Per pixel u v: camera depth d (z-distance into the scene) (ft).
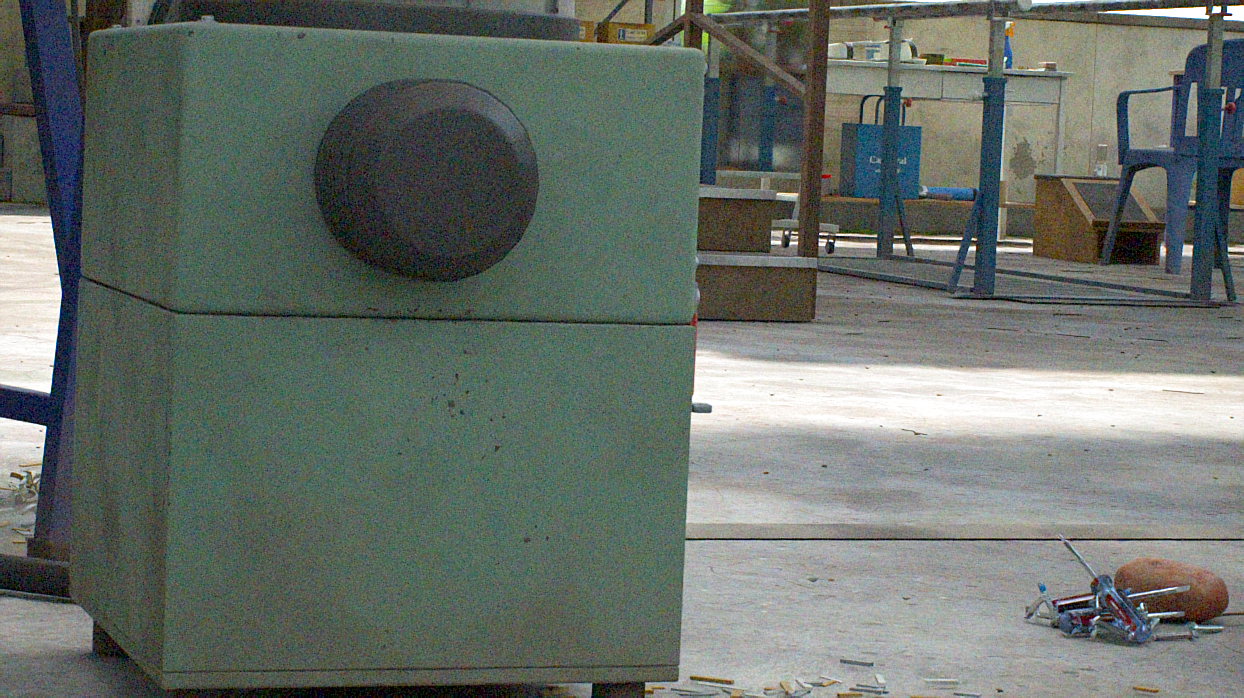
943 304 28.215
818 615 9.665
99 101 8.162
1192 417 17.428
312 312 7.231
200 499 7.179
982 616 9.795
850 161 45.402
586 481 7.467
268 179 7.169
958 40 49.128
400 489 7.325
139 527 7.489
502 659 7.436
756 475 13.505
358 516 7.299
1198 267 30.166
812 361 20.393
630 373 7.480
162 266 7.273
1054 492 13.357
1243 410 18.042
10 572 9.309
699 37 27.393
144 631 7.399
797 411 16.705
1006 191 45.694
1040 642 9.330
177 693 7.292
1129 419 17.125
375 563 7.320
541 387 7.413
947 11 30.340
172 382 7.139
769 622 9.483
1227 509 13.011
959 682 8.575
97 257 8.144
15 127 44.729
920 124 49.039
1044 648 9.222
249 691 7.980
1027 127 49.616
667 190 7.472
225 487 7.195
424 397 7.326
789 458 14.268
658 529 7.534
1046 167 49.775
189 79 7.097
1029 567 10.971
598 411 7.462
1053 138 49.773
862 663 8.704
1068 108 49.813
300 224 7.201
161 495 7.228
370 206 6.880
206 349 7.156
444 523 7.365
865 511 12.386
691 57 7.466
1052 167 49.808
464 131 6.913
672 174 7.473
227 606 7.218
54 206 11.720
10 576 9.308
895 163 37.338
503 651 7.436
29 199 44.871
